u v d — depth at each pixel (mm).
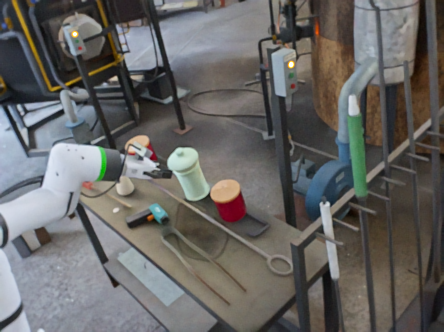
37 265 2623
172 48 5796
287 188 1994
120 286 2369
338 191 2211
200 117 3939
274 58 1604
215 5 7410
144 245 1525
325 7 2702
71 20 3135
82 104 4614
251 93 4190
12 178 3569
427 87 2484
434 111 1271
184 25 6664
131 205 1737
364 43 2183
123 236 1604
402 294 2030
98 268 2515
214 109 4031
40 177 1202
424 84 2480
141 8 3512
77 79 3360
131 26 7159
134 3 3481
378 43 991
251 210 1587
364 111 2472
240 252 1418
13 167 3727
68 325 2202
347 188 2315
